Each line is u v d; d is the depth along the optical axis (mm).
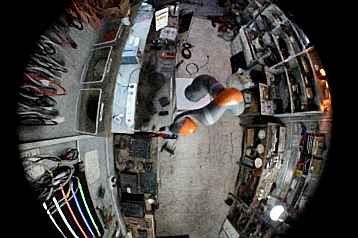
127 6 542
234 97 548
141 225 1154
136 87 963
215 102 623
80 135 604
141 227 1146
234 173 2222
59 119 343
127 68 969
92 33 510
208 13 2323
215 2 2412
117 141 1226
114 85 635
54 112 355
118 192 1196
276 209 232
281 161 1380
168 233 2001
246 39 1571
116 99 952
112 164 1155
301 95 996
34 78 154
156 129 1280
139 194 1208
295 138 1143
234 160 2226
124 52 823
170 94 1298
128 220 1136
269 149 1354
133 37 952
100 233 490
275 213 219
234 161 2226
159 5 691
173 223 2031
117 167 1213
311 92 641
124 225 1106
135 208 1055
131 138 1200
